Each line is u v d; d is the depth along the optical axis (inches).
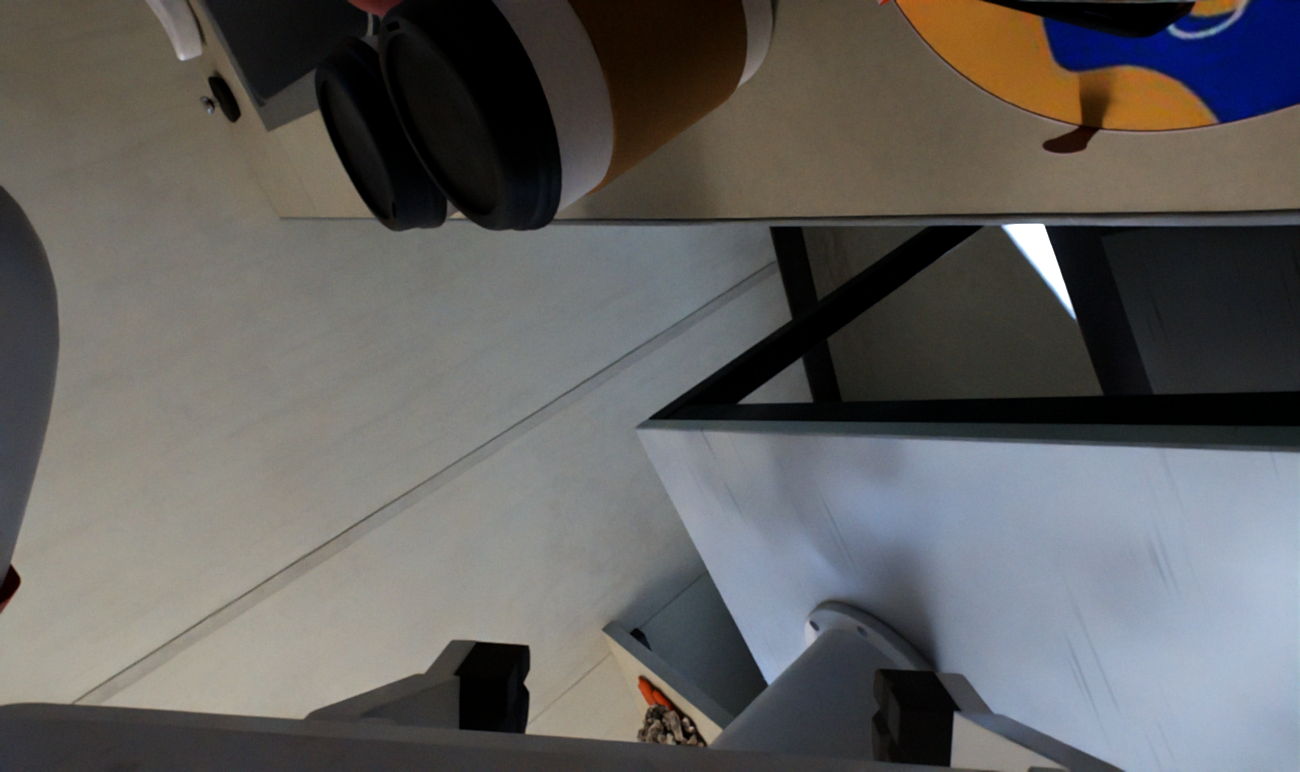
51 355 6.41
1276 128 6.16
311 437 42.06
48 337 6.32
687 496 25.43
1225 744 13.55
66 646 37.44
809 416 19.34
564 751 3.55
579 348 50.79
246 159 37.78
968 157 8.24
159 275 36.65
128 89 34.63
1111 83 5.61
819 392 65.23
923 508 16.42
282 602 42.94
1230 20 4.96
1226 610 12.12
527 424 49.54
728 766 3.46
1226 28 4.99
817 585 21.72
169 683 40.41
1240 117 5.15
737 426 21.04
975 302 51.41
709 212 12.03
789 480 19.94
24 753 3.47
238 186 37.81
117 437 36.95
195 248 37.28
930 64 8.04
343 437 43.04
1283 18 4.80
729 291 57.41
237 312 38.84
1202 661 12.97
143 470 37.84
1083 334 37.21
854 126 9.14
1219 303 28.09
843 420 18.11
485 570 49.99
